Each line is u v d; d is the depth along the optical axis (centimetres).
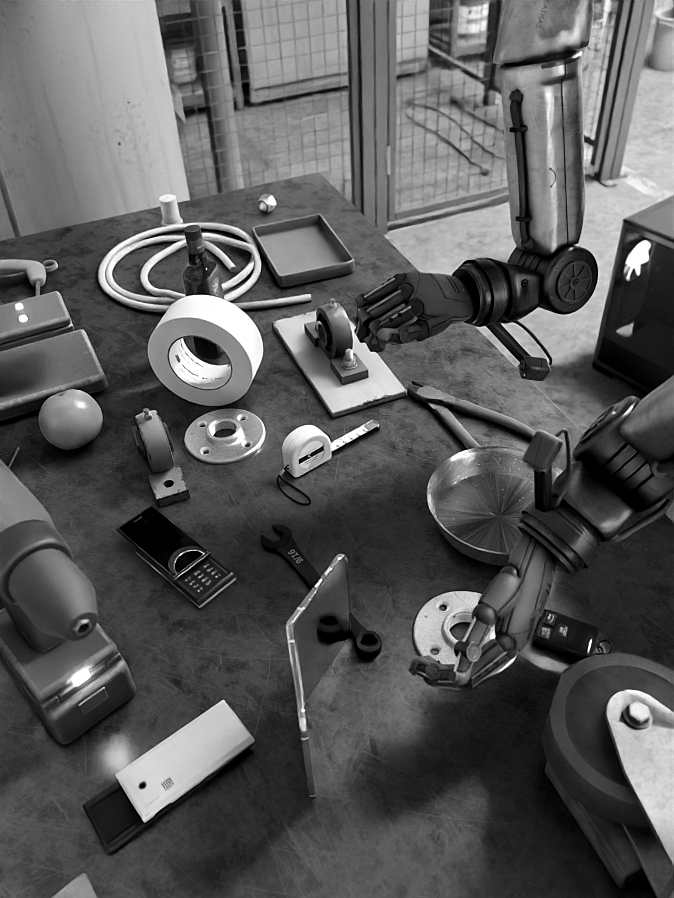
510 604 58.3
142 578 79.0
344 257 123.5
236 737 64.4
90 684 64.9
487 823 60.1
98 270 123.5
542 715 66.4
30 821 61.8
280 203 139.8
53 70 169.1
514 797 61.4
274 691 69.1
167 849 59.7
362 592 76.6
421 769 63.4
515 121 70.3
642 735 56.7
